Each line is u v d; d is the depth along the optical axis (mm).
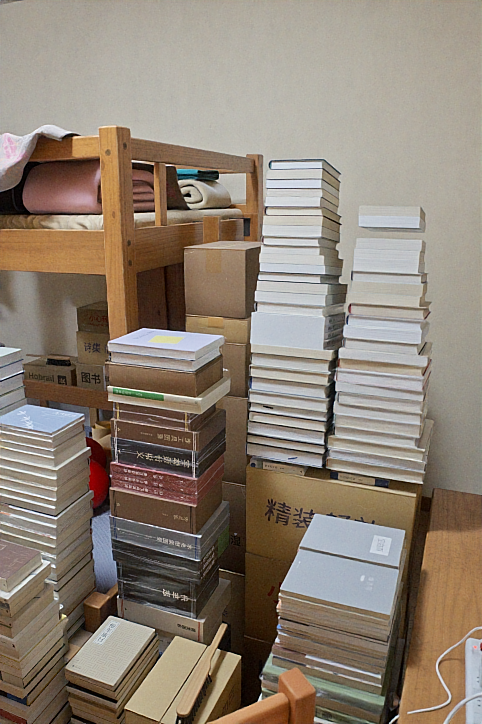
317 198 1412
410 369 1349
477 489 2817
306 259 1425
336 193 1569
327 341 1456
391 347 1361
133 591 1557
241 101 2772
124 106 3007
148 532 1479
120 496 1486
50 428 1521
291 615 1069
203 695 1327
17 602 1241
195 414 1404
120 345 1411
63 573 1557
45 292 3511
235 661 1430
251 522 1585
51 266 1658
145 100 2955
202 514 1458
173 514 1438
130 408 1438
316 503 1492
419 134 2515
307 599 1046
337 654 1049
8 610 1238
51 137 1518
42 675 1332
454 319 2659
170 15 2792
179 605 1509
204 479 1443
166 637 1560
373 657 1023
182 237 1900
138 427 1434
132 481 1472
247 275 1631
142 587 1541
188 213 2052
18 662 1243
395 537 1219
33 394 3288
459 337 2671
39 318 3580
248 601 1654
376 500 1425
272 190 1456
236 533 1849
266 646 1669
